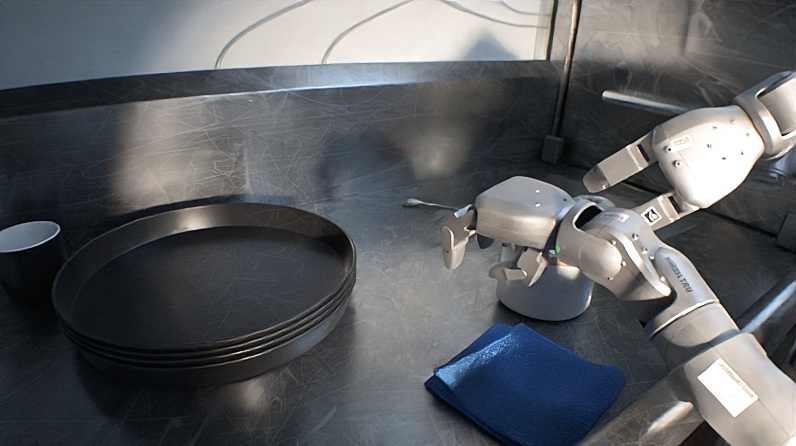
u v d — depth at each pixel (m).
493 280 0.675
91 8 0.640
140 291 0.564
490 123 1.097
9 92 0.593
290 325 0.471
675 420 0.365
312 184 0.894
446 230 0.478
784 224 0.801
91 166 0.667
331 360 0.508
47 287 0.562
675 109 0.925
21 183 0.619
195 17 0.728
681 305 0.329
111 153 0.676
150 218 0.682
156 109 0.689
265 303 0.553
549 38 1.195
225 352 0.443
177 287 0.576
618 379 0.461
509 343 0.521
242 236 0.712
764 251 0.798
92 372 0.470
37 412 0.413
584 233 0.376
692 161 0.395
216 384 0.463
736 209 0.910
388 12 0.916
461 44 1.047
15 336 0.511
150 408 0.433
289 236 0.718
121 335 0.485
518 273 0.466
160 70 0.731
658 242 0.372
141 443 0.395
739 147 0.380
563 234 0.388
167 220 0.700
